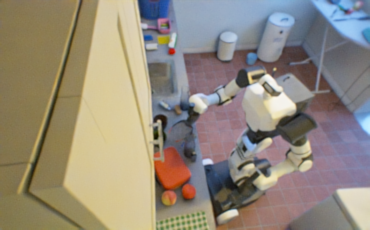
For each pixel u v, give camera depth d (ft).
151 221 2.387
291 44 12.637
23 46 0.663
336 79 10.596
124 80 1.387
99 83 0.730
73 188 0.472
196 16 10.689
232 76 11.187
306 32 12.217
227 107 9.969
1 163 0.451
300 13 11.310
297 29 11.992
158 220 4.308
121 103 1.216
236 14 10.873
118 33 1.346
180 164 4.703
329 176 8.167
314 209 5.767
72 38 0.727
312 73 11.423
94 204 0.590
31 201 0.455
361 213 4.733
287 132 3.710
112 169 0.798
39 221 0.548
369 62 9.101
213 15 10.758
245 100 4.373
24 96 0.553
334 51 10.614
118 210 0.846
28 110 0.528
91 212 0.572
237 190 4.446
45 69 0.611
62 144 0.485
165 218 4.331
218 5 10.422
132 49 1.744
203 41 11.783
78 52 0.669
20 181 0.430
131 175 1.347
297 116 3.915
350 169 8.359
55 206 0.505
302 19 11.581
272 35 10.644
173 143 5.315
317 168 8.332
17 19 0.736
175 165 4.687
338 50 10.400
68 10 0.787
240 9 10.709
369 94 9.161
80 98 0.564
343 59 10.169
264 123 4.088
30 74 0.598
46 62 0.627
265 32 10.919
